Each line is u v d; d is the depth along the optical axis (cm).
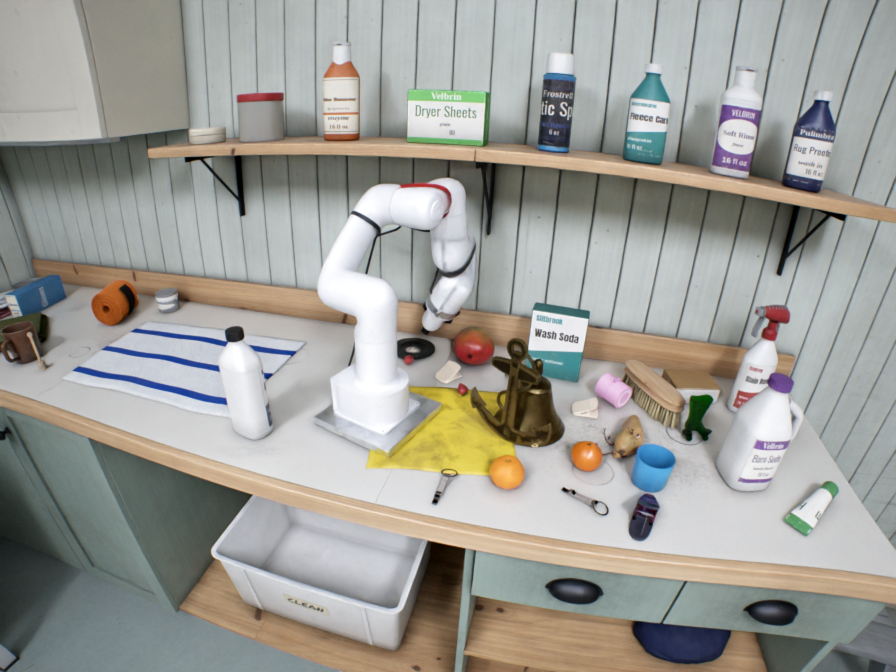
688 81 92.5
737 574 64.7
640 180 104.2
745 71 75.0
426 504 76.9
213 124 120.1
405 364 118.0
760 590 68.9
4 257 149.0
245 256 137.2
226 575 141.2
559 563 70.9
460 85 103.6
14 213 150.1
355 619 118.0
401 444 89.2
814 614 69.0
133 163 131.1
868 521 71.5
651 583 72.8
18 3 84.3
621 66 94.1
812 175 78.9
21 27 86.5
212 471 80.8
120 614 131.2
